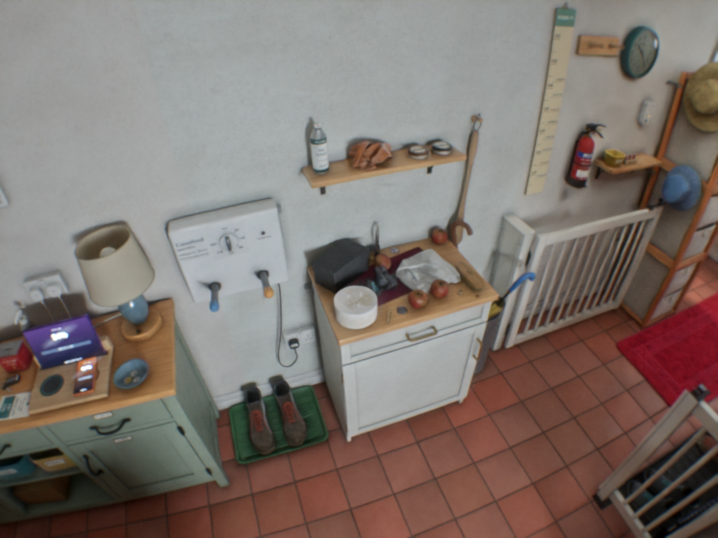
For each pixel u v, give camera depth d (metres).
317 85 1.270
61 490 1.541
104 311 1.529
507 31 1.325
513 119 1.565
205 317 1.704
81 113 1.091
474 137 1.522
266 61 1.178
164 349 1.365
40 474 1.420
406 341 1.524
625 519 1.407
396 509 1.640
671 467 1.589
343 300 1.428
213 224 1.356
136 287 1.263
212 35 1.085
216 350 1.838
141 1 0.967
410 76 1.339
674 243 1.949
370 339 1.451
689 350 2.097
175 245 1.356
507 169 1.714
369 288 1.489
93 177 1.218
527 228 1.779
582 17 1.357
